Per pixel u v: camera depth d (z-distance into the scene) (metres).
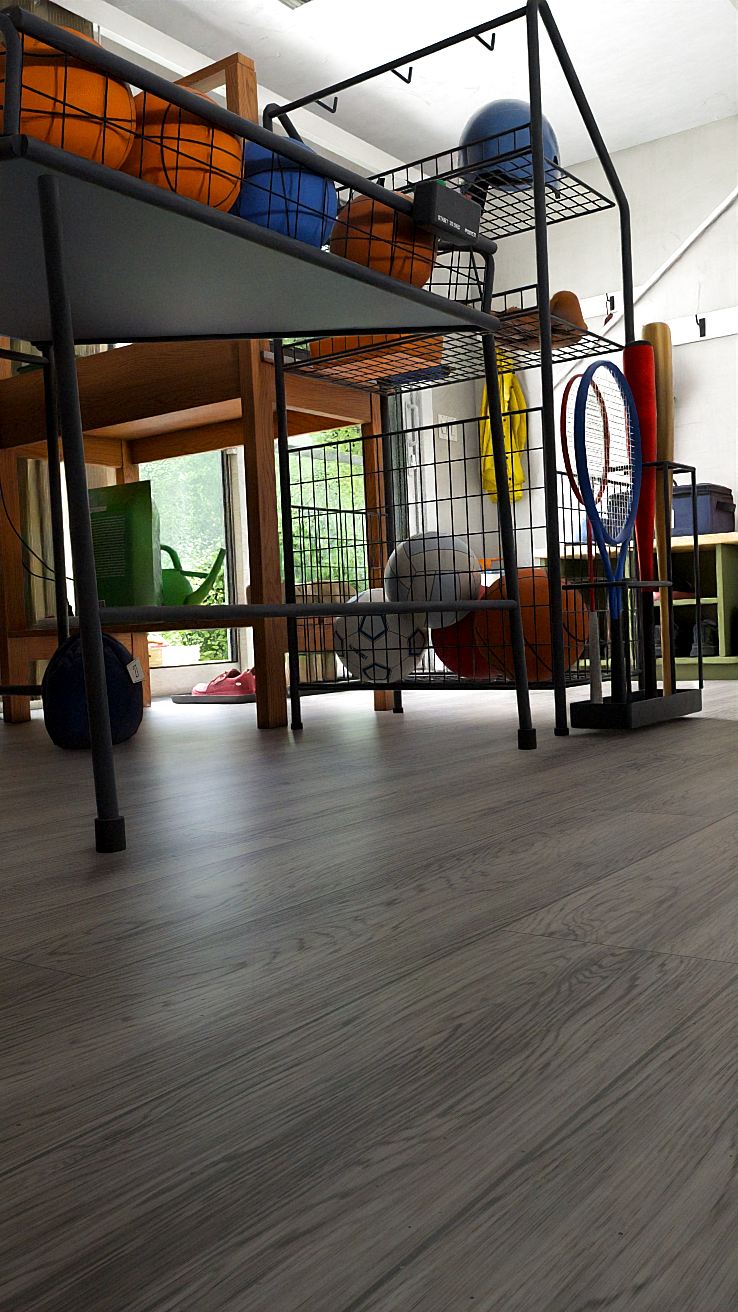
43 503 3.310
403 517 5.156
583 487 2.024
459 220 1.755
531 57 2.064
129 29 3.566
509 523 1.912
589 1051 0.575
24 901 0.964
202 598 3.228
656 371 2.296
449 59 4.189
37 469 3.301
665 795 1.365
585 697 3.059
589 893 0.901
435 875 0.991
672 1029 0.599
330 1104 0.525
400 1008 0.652
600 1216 0.416
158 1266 0.397
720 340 3.812
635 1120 0.494
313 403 2.691
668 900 0.868
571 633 2.229
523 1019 0.625
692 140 4.883
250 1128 0.504
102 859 1.131
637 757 1.737
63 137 1.218
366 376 2.573
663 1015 0.621
